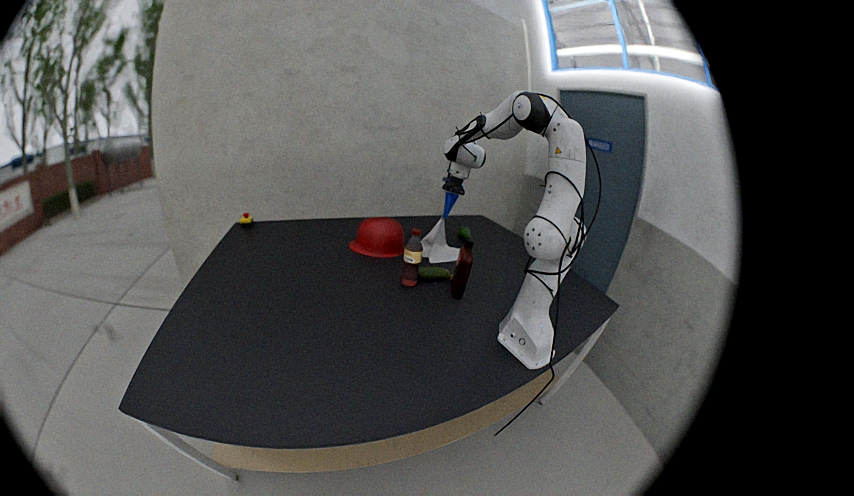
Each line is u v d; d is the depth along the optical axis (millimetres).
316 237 1233
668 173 354
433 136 1534
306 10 1056
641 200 621
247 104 1249
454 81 1391
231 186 1426
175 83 1067
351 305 734
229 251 1047
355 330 629
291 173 1473
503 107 539
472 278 868
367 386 456
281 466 577
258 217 1541
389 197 1654
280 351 542
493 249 1118
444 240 1085
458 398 401
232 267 914
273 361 508
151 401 307
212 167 1351
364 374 488
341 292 798
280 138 1375
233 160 1366
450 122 1511
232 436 302
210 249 1557
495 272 902
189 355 472
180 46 963
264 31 1071
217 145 1306
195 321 595
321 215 1617
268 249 1086
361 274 909
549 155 409
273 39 1108
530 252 435
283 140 1383
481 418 742
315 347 565
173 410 311
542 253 399
